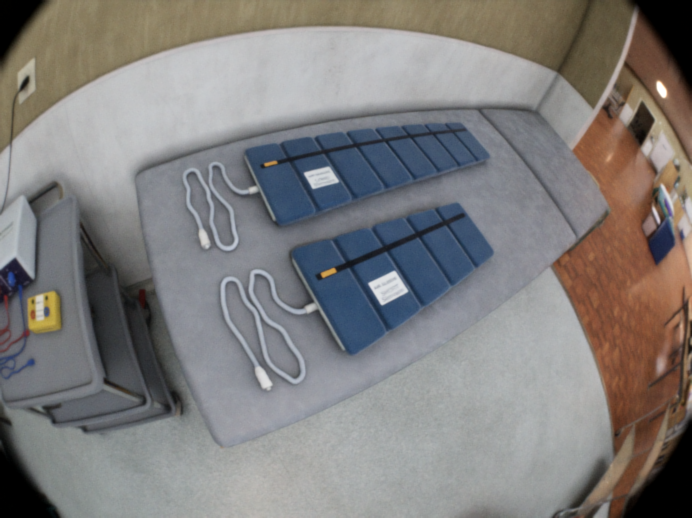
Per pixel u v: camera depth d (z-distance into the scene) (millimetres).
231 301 629
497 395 1381
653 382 1517
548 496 1058
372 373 620
